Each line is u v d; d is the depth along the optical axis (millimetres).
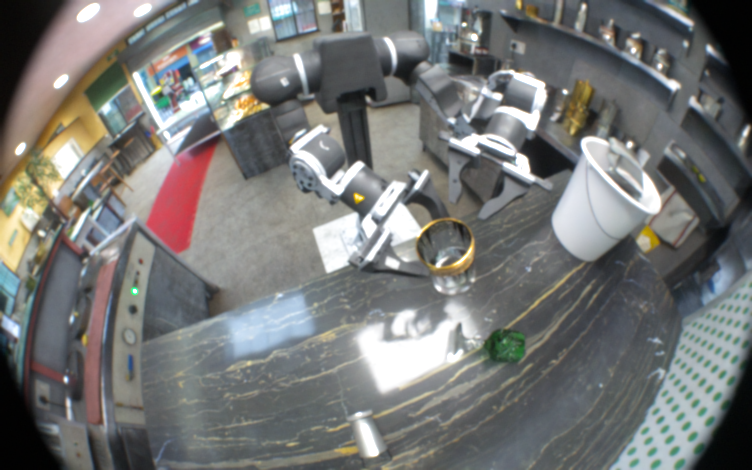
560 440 244
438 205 310
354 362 413
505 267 506
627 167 291
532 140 1065
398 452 298
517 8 815
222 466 253
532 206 613
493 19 1100
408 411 347
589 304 410
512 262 511
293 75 345
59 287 341
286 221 1729
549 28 771
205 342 435
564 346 368
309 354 425
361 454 273
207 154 2710
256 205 1880
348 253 950
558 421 273
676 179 438
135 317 571
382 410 352
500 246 542
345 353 425
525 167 246
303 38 3646
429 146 1884
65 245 434
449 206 1690
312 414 350
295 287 520
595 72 678
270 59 317
